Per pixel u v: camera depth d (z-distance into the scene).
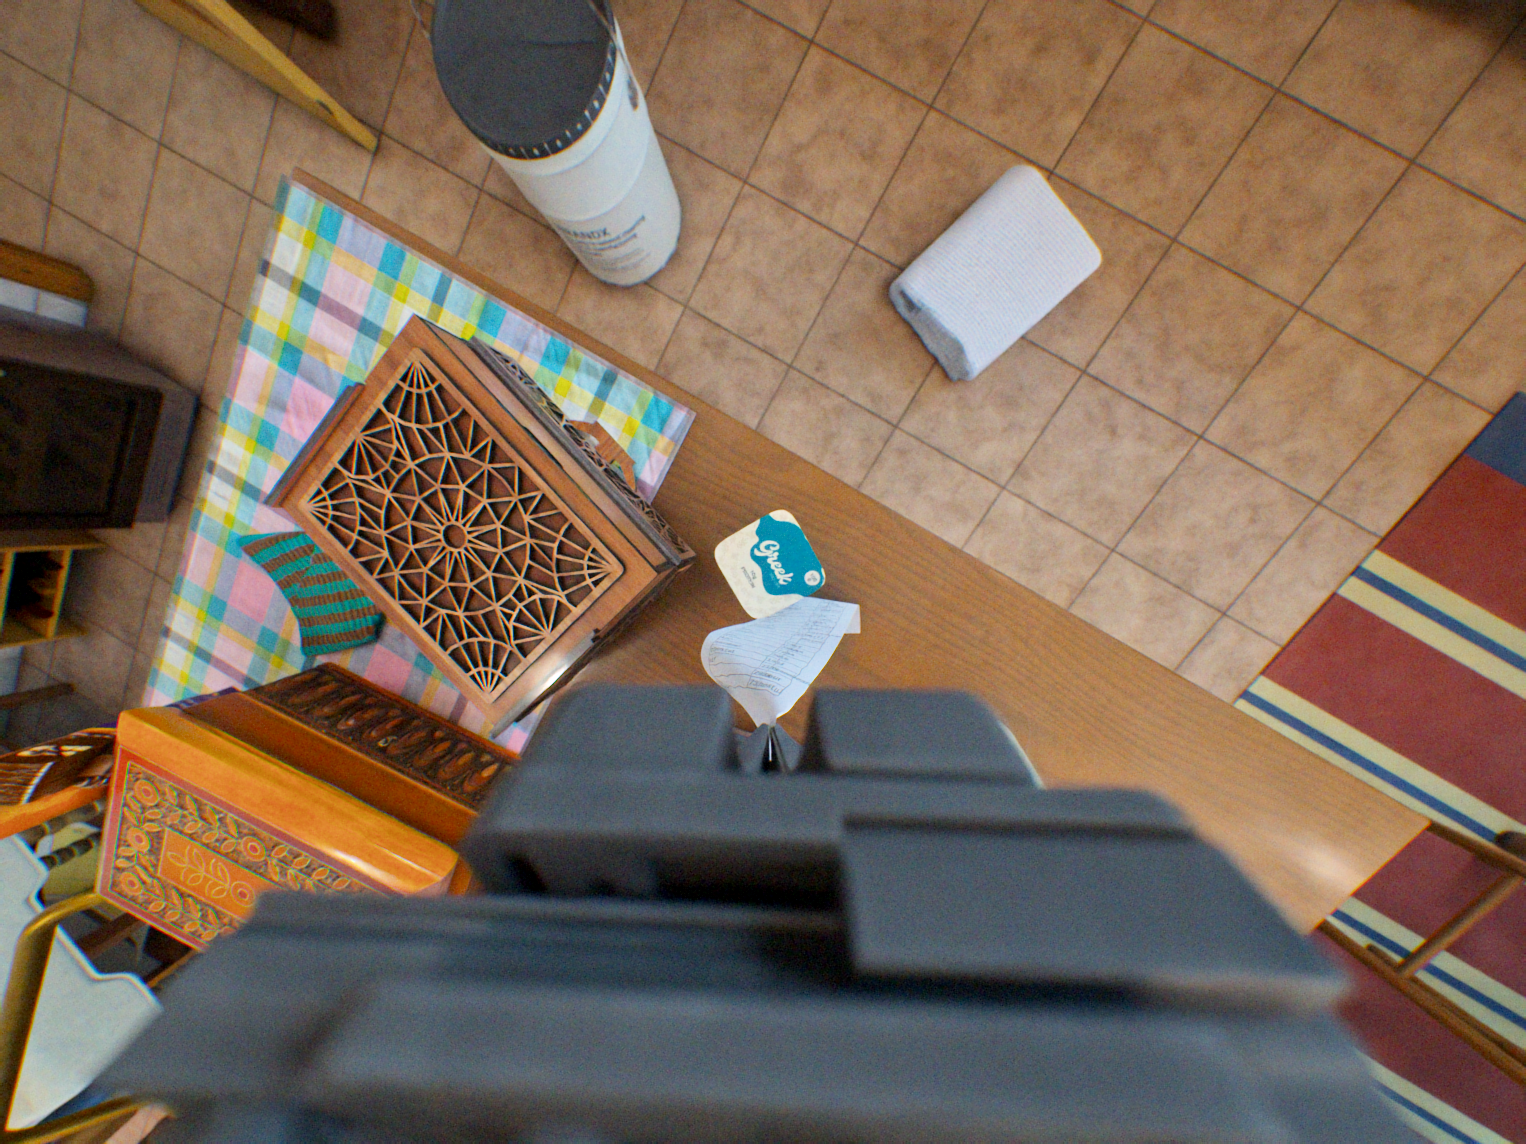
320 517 0.243
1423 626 0.954
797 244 0.991
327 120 1.031
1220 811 0.299
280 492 0.241
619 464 0.286
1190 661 1.029
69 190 1.192
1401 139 0.832
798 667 0.172
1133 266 0.918
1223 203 0.882
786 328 1.022
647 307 1.053
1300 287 0.888
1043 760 0.308
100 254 1.212
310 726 0.305
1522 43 0.791
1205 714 0.290
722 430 0.299
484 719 0.359
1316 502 0.946
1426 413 0.896
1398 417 0.903
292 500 0.244
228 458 0.350
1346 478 0.932
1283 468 0.943
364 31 1.032
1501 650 0.943
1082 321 0.946
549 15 0.628
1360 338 0.890
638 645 0.333
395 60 1.034
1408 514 0.924
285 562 0.345
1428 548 0.929
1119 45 0.862
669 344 1.061
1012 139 0.909
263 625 0.372
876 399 1.023
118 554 1.371
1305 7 0.819
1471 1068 1.097
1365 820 0.288
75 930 1.339
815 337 1.017
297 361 0.329
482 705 0.250
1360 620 0.967
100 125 1.151
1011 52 0.885
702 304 1.037
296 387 0.332
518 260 1.073
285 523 0.353
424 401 0.225
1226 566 0.987
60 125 1.165
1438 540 0.925
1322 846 0.294
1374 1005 1.102
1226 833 0.301
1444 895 1.038
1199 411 0.945
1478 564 0.923
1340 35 0.819
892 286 0.935
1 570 1.176
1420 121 0.825
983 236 0.854
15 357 0.929
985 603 0.296
